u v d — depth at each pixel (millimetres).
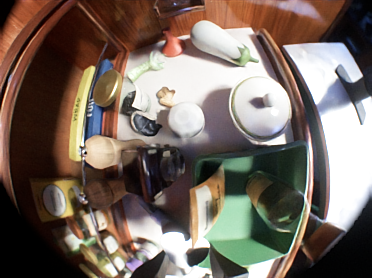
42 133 174
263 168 175
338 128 119
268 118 143
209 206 94
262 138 145
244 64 233
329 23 159
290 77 182
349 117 110
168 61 301
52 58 217
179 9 161
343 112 122
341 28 539
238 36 285
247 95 161
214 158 131
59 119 255
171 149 179
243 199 163
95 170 231
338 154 102
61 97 272
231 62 262
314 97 159
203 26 216
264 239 98
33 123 144
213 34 215
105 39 241
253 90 160
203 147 217
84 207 187
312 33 241
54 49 213
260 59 249
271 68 236
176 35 323
